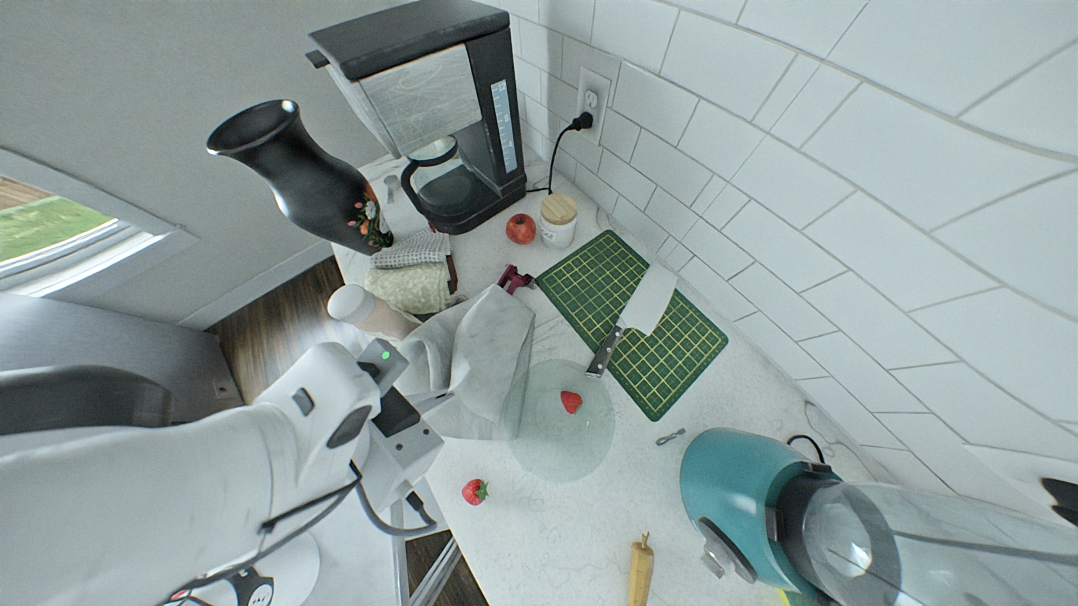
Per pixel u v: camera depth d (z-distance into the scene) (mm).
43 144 660
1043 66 120
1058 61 117
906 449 291
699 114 305
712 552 247
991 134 140
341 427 140
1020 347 173
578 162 573
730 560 237
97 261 909
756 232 330
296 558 393
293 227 1375
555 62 449
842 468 341
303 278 1564
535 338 452
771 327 390
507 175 517
